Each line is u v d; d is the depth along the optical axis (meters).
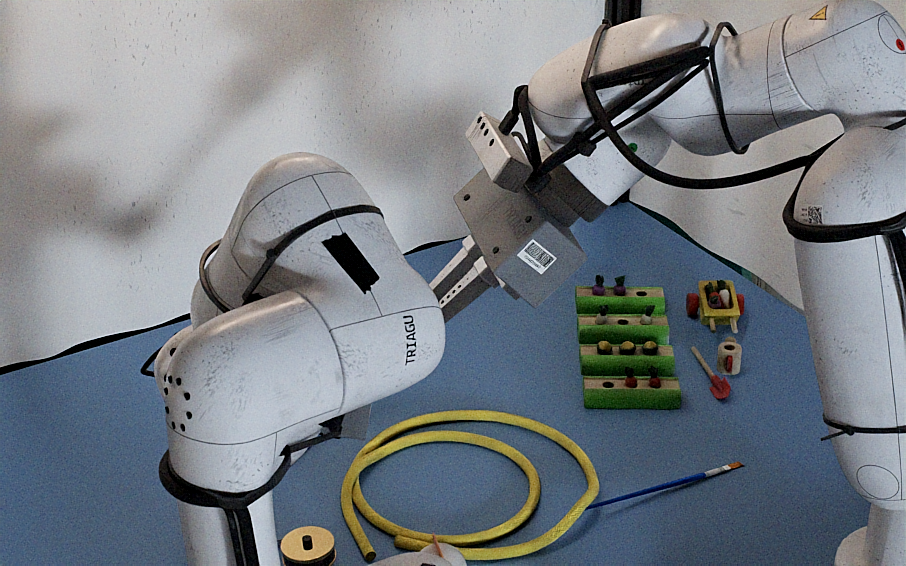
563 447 1.774
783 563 1.616
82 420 1.808
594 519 1.672
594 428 1.804
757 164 2.026
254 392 0.971
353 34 1.959
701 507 1.689
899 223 1.173
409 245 2.124
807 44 1.255
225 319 0.994
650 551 1.630
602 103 1.337
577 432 1.797
